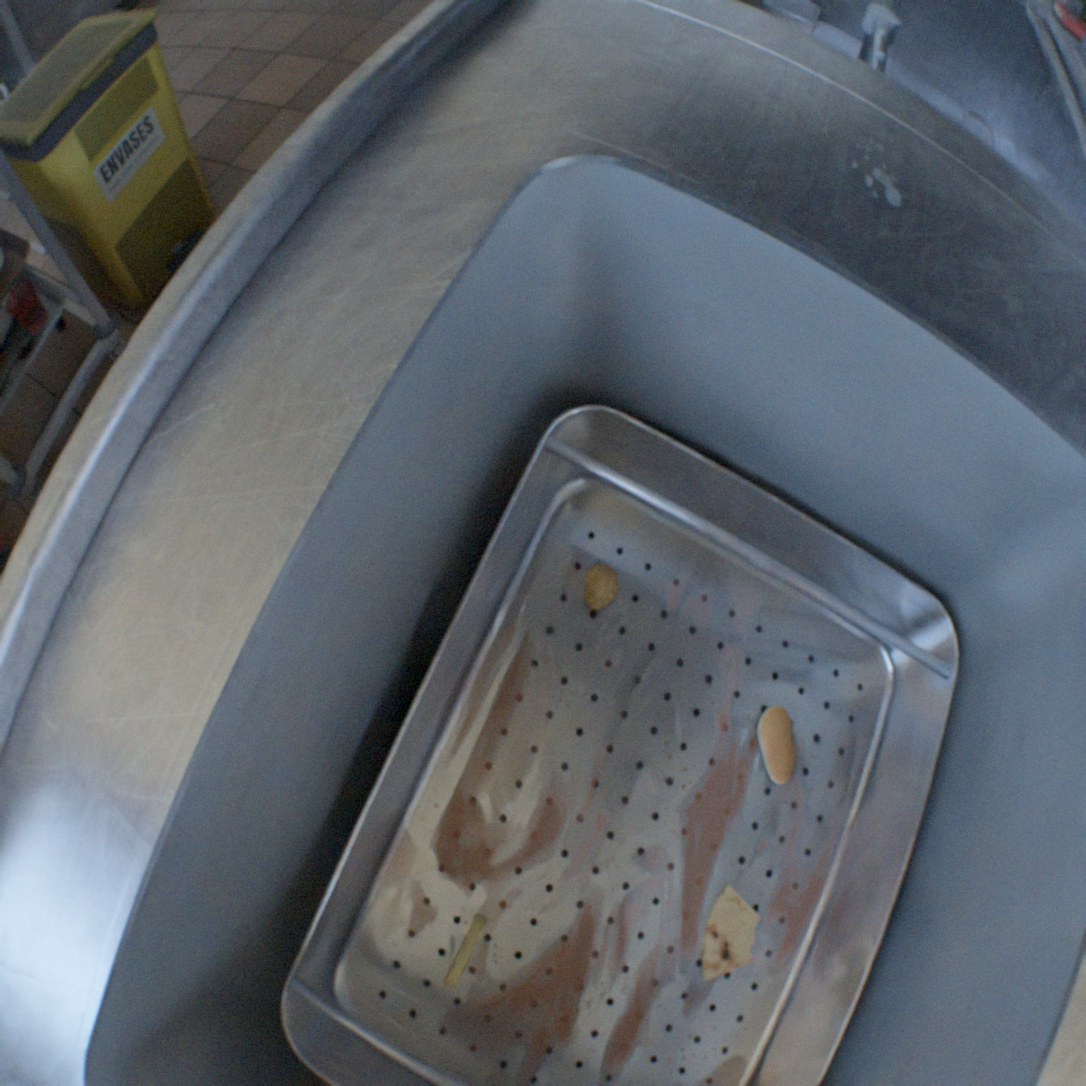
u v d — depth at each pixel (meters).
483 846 0.431
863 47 0.550
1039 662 0.318
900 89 0.349
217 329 0.261
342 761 0.364
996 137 0.669
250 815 0.268
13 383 0.944
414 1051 0.383
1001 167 0.327
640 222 0.326
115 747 0.205
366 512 0.280
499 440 0.425
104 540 0.230
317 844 0.370
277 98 1.589
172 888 0.215
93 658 0.215
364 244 0.275
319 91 1.590
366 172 0.291
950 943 0.290
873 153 0.313
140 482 0.238
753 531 0.461
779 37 0.350
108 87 0.878
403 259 0.272
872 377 0.323
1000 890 0.269
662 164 0.295
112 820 0.196
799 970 0.400
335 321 0.261
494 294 0.318
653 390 0.439
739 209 0.287
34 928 0.178
